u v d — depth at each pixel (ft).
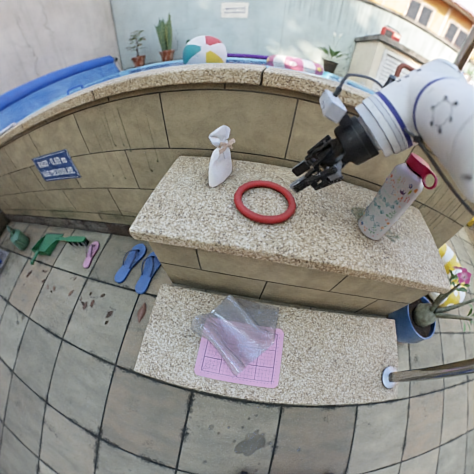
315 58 5.007
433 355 2.268
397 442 1.575
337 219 1.363
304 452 1.725
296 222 1.317
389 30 2.010
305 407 2.066
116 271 2.998
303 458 1.677
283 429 1.919
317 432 1.869
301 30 3.976
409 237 1.335
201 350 1.658
